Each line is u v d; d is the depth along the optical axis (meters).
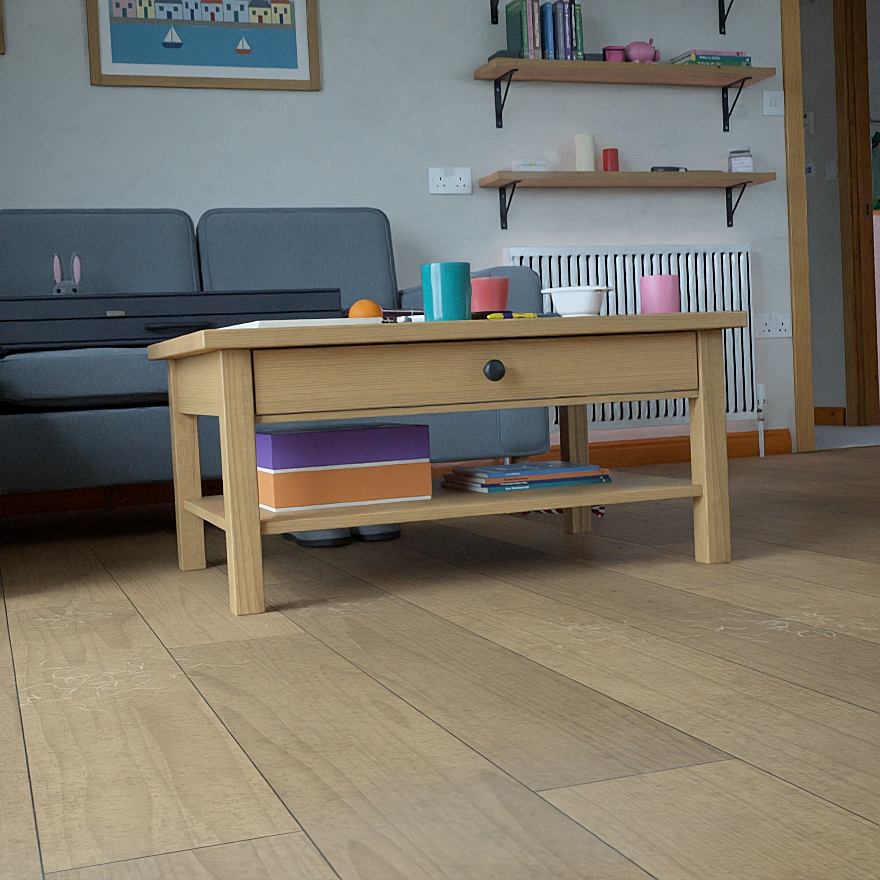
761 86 4.513
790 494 3.221
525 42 4.023
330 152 4.010
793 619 1.690
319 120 3.995
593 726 1.235
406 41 4.080
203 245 3.645
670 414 4.329
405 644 1.655
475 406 2.040
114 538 2.998
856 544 2.325
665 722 1.237
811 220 6.308
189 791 1.099
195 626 1.851
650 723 1.236
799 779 1.051
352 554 2.524
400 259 4.095
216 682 1.496
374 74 4.049
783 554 2.250
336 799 1.059
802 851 0.898
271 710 1.356
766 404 4.464
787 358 4.580
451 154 4.141
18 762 1.211
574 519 2.671
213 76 3.875
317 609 1.939
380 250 3.792
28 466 2.851
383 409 1.990
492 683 1.425
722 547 2.184
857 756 1.103
